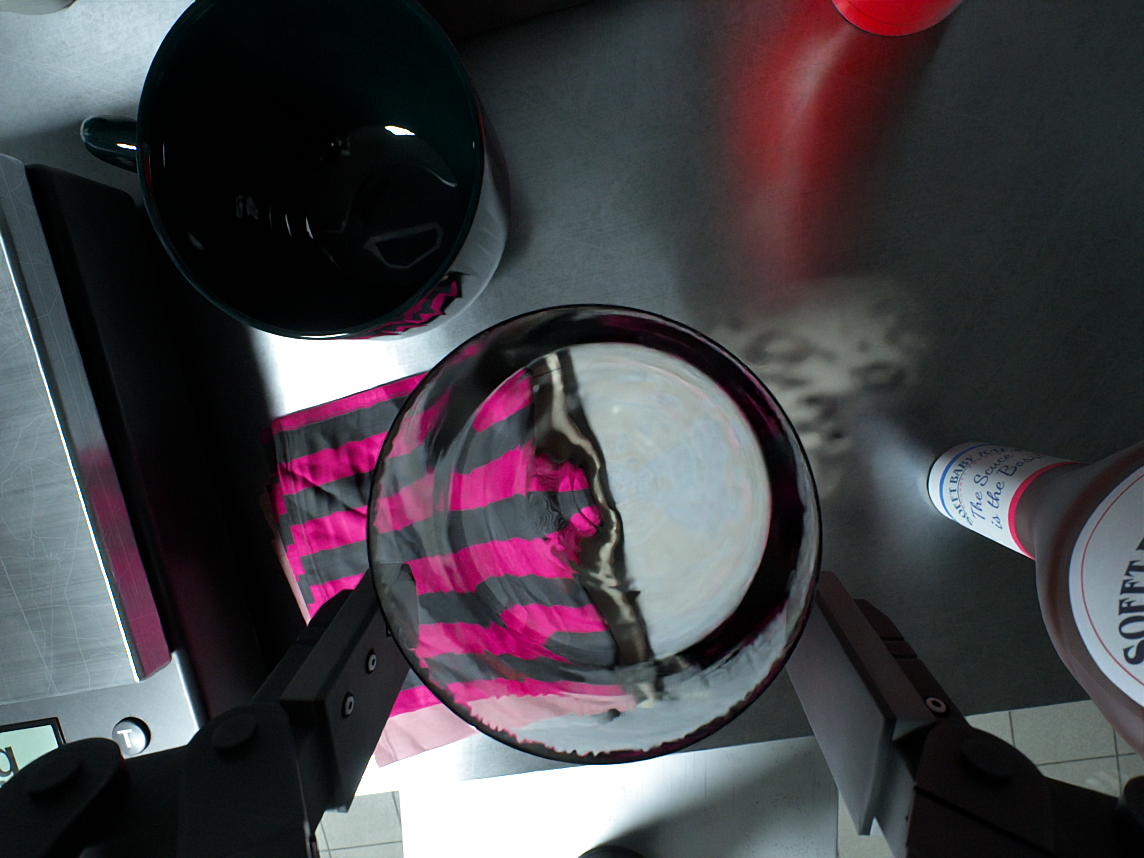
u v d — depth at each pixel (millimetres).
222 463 300
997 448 245
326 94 242
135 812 67
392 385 284
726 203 262
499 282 276
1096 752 1184
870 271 261
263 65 213
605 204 267
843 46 250
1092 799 66
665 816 508
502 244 232
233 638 286
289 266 255
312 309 245
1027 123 247
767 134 257
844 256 261
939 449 268
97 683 237
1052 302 256
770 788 496
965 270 257
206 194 215
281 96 231
